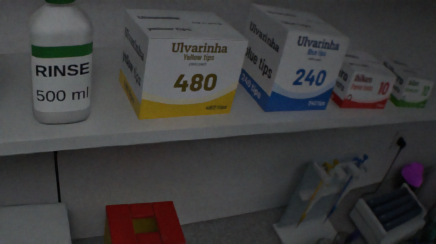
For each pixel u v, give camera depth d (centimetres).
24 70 54.5
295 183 100.0
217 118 47.1
